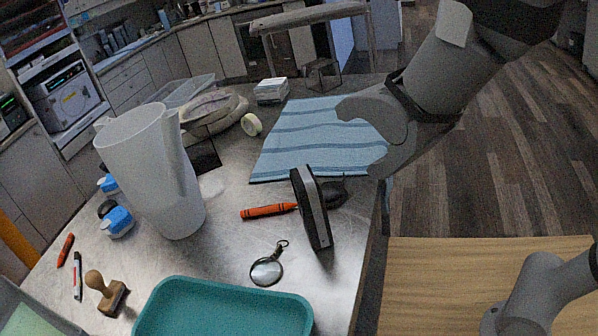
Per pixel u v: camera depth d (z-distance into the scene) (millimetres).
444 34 206
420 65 248
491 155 1859
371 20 1975
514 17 157
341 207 532
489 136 2014
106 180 720
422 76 249
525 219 1413
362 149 642
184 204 509
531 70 2705
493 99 2387
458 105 253
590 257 222
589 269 220
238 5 3353
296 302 381
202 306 423
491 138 1992
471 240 523
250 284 445
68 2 2149
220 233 542
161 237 562
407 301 466
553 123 1963
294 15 2018
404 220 1626
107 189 711
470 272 474
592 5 2011
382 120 305
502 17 164
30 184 1800
